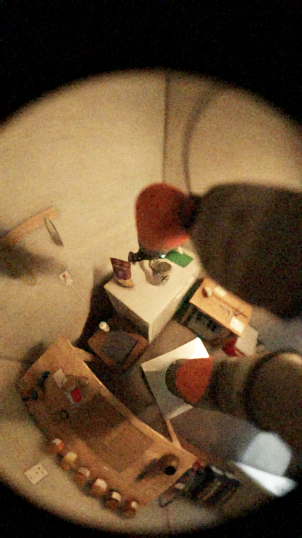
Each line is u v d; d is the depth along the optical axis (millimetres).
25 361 773
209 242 97
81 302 1078
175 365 620
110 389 1266
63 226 573
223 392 177
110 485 261
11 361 615
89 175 474
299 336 850
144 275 1054
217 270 106
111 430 460
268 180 399
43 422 425
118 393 1246
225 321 1084
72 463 282
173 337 1625
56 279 740
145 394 1250
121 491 241
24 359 757
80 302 1067
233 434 898
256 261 66
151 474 321
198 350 720
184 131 432
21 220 363
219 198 78
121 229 954
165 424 819
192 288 1738
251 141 277
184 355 707
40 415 445
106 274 1151
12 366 591
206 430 980
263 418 81
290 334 942
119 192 699
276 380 85
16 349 655
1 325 495
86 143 319
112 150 434
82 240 740
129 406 1168
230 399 155
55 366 630
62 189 427
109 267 1127
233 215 70
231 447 802
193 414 1104
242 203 63
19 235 386
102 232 829
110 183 602
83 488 202
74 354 684
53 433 400
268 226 52
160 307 892
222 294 1228
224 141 371
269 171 353
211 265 109
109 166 508
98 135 315
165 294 952
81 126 228
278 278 57
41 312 754
